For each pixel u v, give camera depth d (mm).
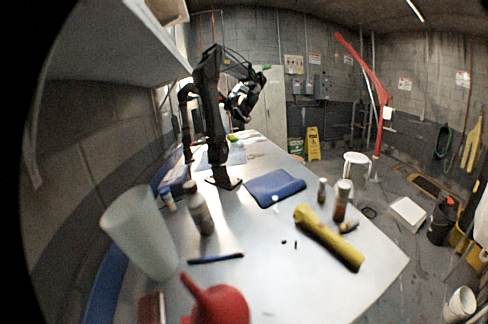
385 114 1696
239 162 715
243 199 466
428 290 735
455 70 993
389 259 247
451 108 1383
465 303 390
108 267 171
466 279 582
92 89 141
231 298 193
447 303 507
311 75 2629
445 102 1468
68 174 97
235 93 649
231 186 516
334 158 3093
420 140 2300
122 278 206
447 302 537
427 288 753
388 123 3023
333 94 3004
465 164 1360
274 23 1897
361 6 1364
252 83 616
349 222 320
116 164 280
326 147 3583
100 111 191
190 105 1508
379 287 207
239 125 2579
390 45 2092
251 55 2075
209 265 277
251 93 639
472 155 1140
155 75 387
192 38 1547
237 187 529
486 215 357
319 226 307
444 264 836
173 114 837
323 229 299
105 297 130
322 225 304
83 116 129
